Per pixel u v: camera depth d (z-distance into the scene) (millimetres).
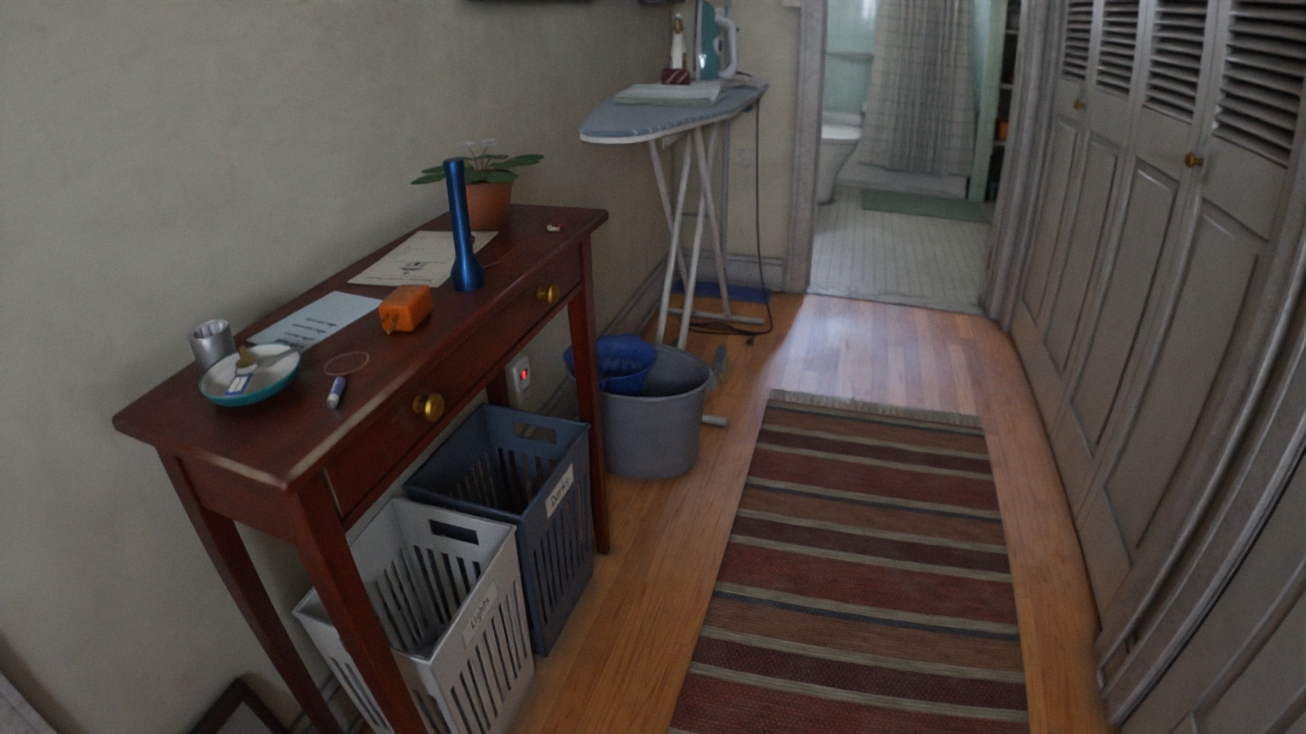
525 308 918
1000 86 3645
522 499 1357
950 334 2350
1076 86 1674
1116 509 1213
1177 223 1050
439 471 1148
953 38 3561
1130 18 1246
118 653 590
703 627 1254
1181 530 872
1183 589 827
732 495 1615
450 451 1177
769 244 2641
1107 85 1456
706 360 2213
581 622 1276
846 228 3452
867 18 4324
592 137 1244
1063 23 1766
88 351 553
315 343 686
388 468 658
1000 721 997
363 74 902
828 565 1386
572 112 1640
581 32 1607
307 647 931
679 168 2605
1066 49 1773
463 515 991
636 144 2153
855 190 4167
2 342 452
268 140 756
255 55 701
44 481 506
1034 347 1992
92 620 558
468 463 1240
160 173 609
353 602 610
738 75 2354
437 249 940
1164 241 1124
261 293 792
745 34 2270
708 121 1434
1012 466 1655
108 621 580
